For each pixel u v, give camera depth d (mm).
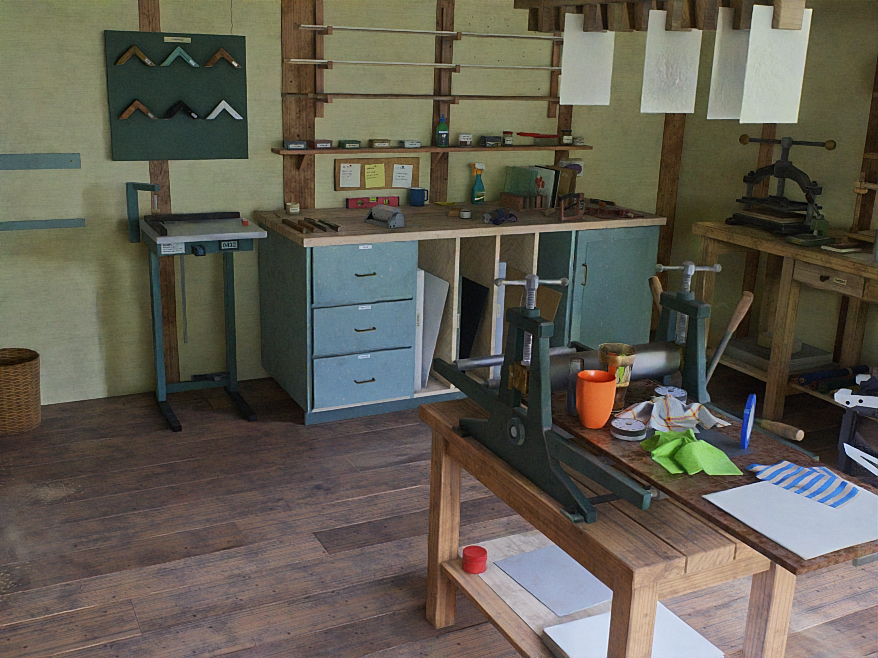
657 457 2001
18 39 4060
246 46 4502
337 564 3191
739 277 5528
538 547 2881
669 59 2018
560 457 2121
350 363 4313
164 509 3531
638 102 5622
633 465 1969
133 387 4691
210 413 4479
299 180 4789
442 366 2618
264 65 4564
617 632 1991
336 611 2922
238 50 4458
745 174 5406
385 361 4393
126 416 4410
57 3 4092
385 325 4343
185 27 4355
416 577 3128
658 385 2466
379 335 4342
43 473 3795
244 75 4502
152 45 4280
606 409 2130
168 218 4336
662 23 1985
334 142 4828
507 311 2251
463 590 2652
